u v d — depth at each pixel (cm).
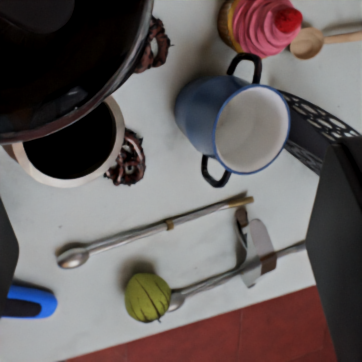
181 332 150.3
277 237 50.3
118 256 41.9
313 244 8.8
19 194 36.4
